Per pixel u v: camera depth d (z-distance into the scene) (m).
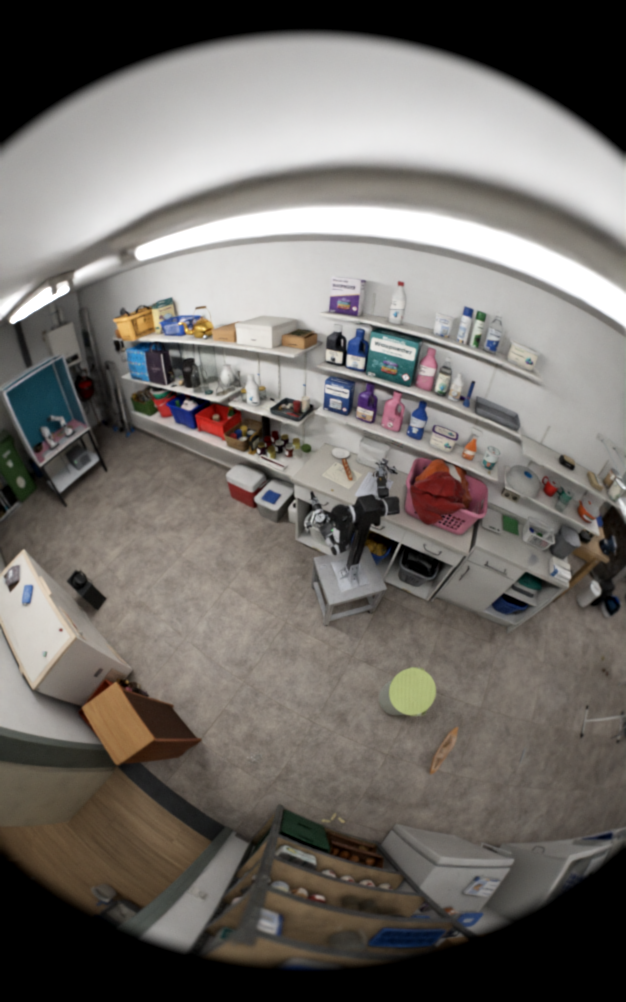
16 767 0.451
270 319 1.831
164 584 2.494
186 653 2.069
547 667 1.856
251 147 0.131
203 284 1.999
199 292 2.074
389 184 0.204
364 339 1.764
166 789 1.235
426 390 1.627
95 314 2.946
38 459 2.594
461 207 0.188
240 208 0.301
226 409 2.847
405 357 1.524
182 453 3.849
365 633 2.268
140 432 4.245
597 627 2.017
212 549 2.802
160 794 1.191
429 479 1.709
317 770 1.481
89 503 3.147
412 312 1.481
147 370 2.539
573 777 0.952
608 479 1.227
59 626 1.296
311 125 0.092
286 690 1.926
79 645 1.317
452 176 0.150
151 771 1.318
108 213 0.227
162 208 0.300
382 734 1.669
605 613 2.067
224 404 2.866
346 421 1.988
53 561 2.504
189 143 0.100
